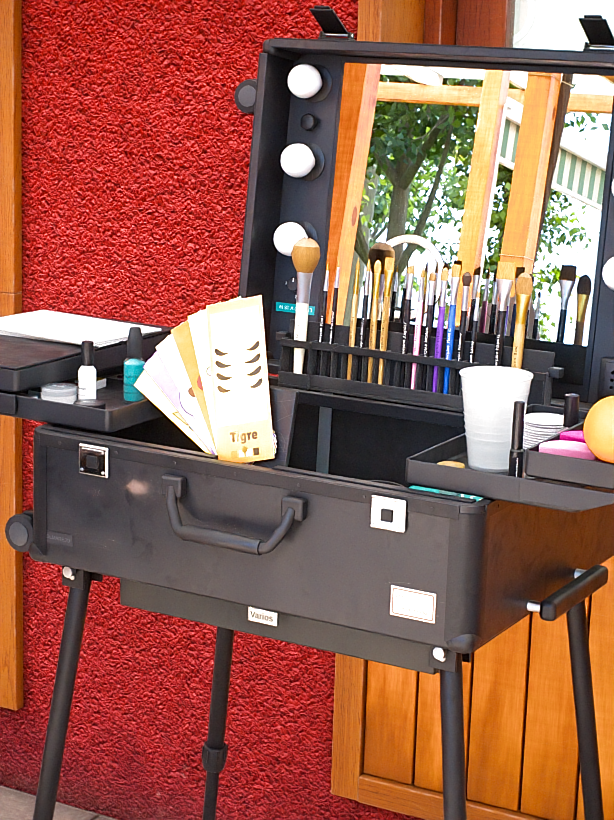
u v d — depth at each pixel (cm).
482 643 194.5
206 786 266.4
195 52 291.9
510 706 282.8
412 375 237.5
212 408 214.7
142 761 322.2
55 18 304.0
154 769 321.2
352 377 241.4
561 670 277.5
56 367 225.6
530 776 283.2
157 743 319.8
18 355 226.2
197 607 218.4
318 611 200.2
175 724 317.2
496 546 194.1
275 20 283.8
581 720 231.7
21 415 219.8
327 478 198.1
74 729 328.6
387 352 238.0
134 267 304.8
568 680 277.2
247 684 308.2
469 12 286.4
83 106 304.3
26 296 317.0
